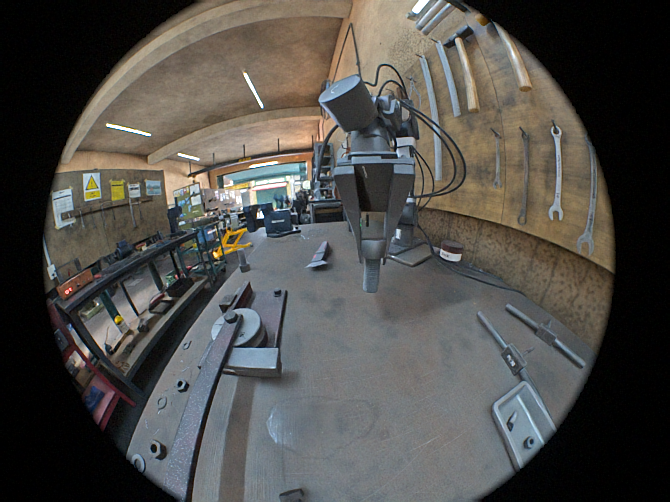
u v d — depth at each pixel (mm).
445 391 102
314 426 93
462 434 53
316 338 200
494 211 255
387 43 344
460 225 411
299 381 140
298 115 2927
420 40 192
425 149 454
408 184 129
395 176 124
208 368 97
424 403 98
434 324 197
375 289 186
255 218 771
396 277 339
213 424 75
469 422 60
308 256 489
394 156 127
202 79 1038
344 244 582
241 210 5551
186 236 1290
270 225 759
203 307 1466
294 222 786
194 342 171
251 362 119
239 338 148
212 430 69
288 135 4637
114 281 434
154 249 870
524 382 52
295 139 5138
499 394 68
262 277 372
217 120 2492
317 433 86
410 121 312
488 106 155
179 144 2549
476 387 90
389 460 55
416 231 671
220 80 1252
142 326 703
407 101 218
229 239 4365
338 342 192
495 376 89
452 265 366
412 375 132
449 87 215
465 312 202
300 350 181
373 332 203
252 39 661
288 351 179
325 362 164
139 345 563
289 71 1519
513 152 154
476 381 97
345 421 97
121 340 492
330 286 324
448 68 174
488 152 221
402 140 347
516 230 215
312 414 104
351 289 310
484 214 288
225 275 2239
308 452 68
